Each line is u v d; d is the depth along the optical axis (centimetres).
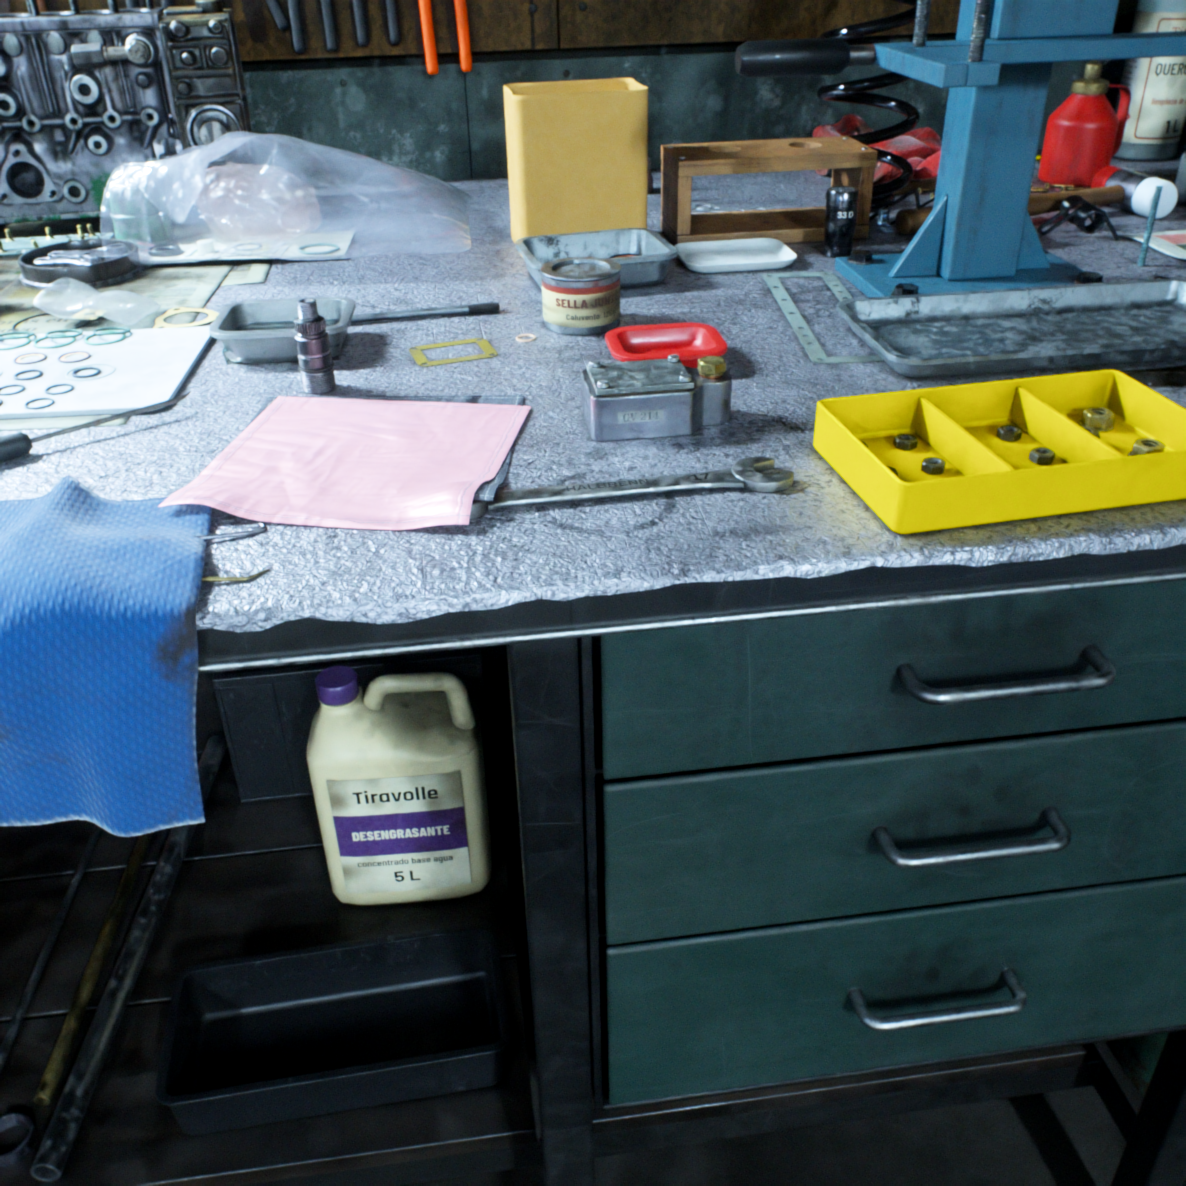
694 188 137.6
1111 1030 91.3
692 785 71.4
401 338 92.2
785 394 80.0
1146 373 79.4
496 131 142.8
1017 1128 127.9
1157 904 83.9
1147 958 87.1
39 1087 111.1
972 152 92.7
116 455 73.5
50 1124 106.6
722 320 94.3
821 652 67.4
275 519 64.9
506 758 185.3
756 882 76.8
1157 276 96.9
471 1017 118.3
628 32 137.4
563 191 109.0
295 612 57.6
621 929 77.3
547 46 137.0
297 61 136.1
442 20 134.0
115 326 96.1
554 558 60.8
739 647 66.3
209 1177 104.5
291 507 66.1
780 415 76.8
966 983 85.6
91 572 57.8
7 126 119.7
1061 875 80.7
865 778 73.2
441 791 123.5
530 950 77.9
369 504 66.2
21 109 119.1
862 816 74.9
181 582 58.2
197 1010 117.8
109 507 66.4
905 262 99.0
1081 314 93.2
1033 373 82.4
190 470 71.3
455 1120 108.6
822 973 82.7
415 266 110.6
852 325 87.4
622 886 75.2
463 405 79.0
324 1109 108.5
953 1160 124.9
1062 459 68.9
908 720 71.1
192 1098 103.5
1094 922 83.9
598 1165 125.3
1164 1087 101.1
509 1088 111.4
